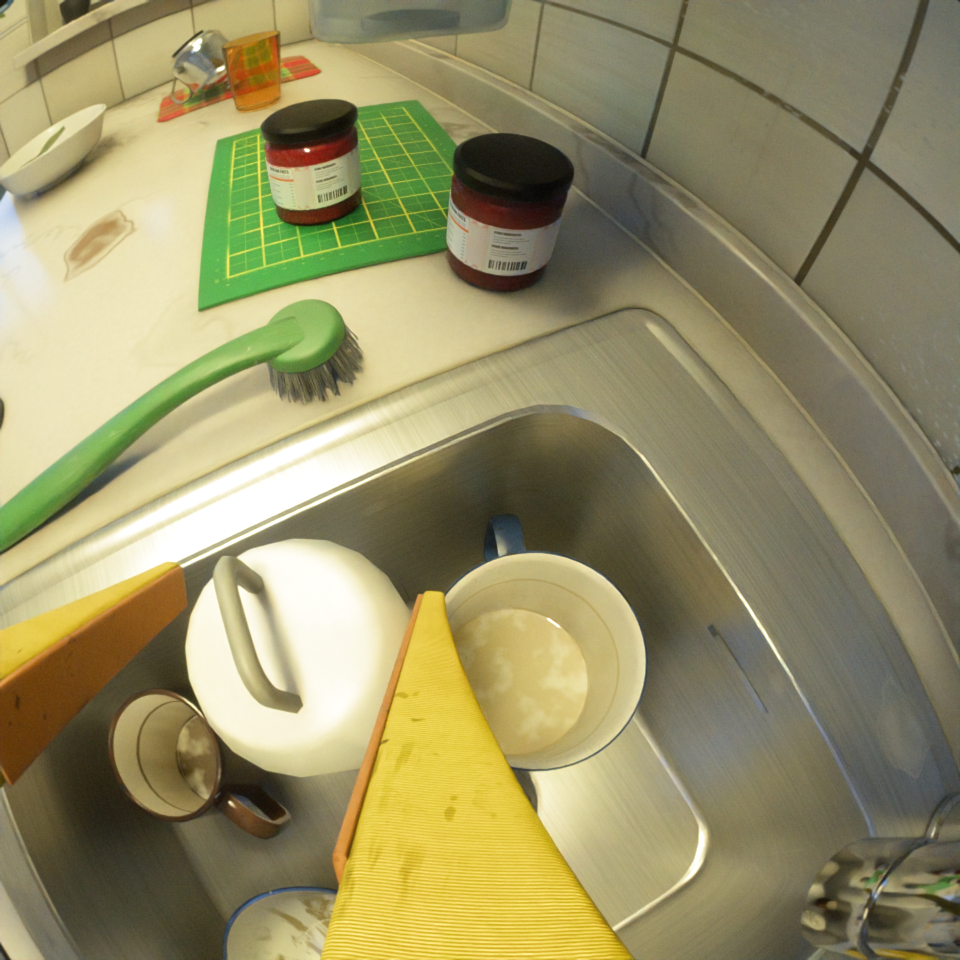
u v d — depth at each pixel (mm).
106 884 160
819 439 268
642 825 306
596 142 325
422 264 307
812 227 229
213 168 367
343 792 306
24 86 363
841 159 185
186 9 462
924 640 209
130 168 390
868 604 215
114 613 71
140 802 206
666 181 304
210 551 209
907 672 196
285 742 79
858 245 207
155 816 203
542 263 286
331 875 274
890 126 145
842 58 141
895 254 187
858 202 192
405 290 294
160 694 240
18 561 192
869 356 233
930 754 173
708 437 257
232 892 254
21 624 56
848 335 242
